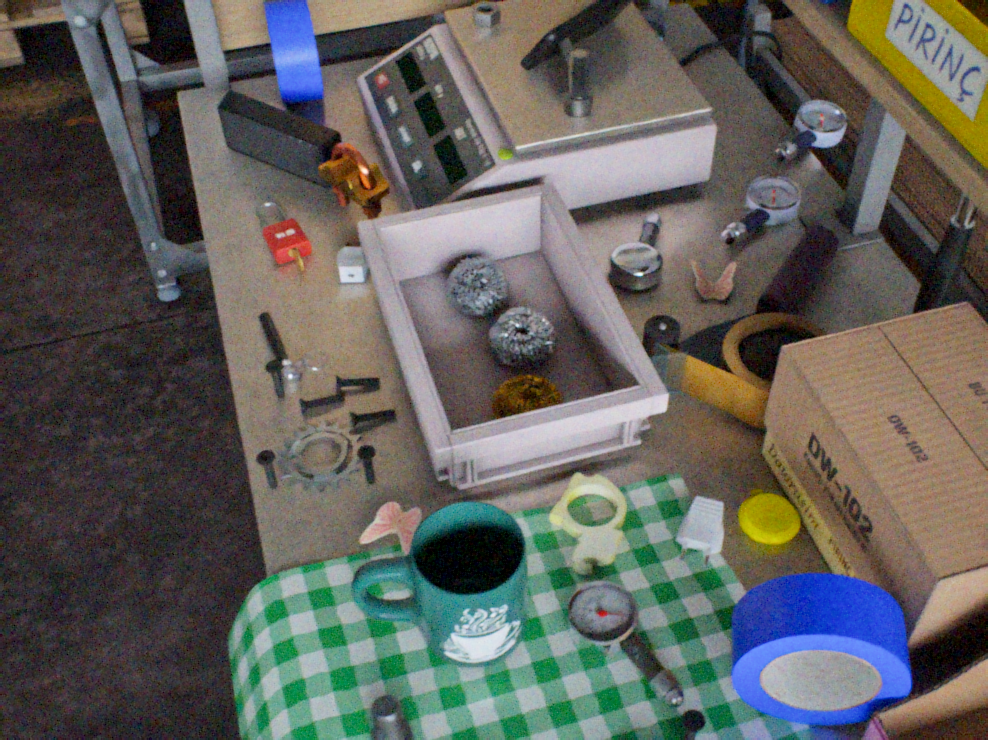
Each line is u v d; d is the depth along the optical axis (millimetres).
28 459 2035
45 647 1774
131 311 2297
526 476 956
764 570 888
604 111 1142
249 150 1267
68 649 1770
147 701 1708
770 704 787
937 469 785
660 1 1461
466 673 831
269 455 926
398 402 1016
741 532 913
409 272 1117
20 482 2000
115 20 2568
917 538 746
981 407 823
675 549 902
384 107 1261
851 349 866
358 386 1030
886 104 644
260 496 947
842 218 1169
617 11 1215
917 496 769
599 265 1138
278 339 1056
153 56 2963
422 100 1234
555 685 823
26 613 1816
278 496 946
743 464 961
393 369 1044
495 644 808
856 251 1146
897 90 635
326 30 1375
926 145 616
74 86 2871
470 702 815
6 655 1765
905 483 777
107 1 1826
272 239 1145
